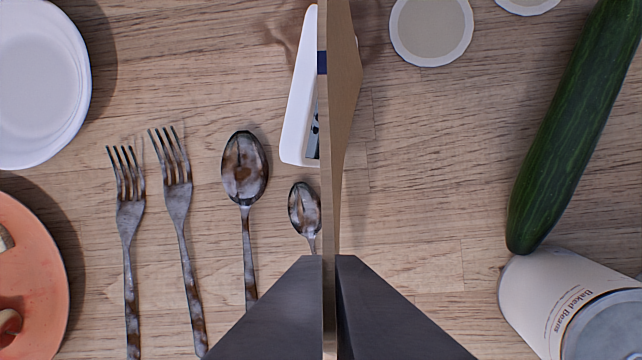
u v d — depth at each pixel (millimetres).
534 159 296
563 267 270
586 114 282
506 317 321
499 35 322
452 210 331
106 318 367
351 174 338
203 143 350
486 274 331
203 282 356
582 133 282
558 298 245
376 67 333
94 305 367
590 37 290
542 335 248
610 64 280
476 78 325
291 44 339
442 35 322
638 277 317
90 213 364
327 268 134
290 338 64
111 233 363
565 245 324
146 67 353
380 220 338
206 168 351
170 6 348
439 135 330
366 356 57
